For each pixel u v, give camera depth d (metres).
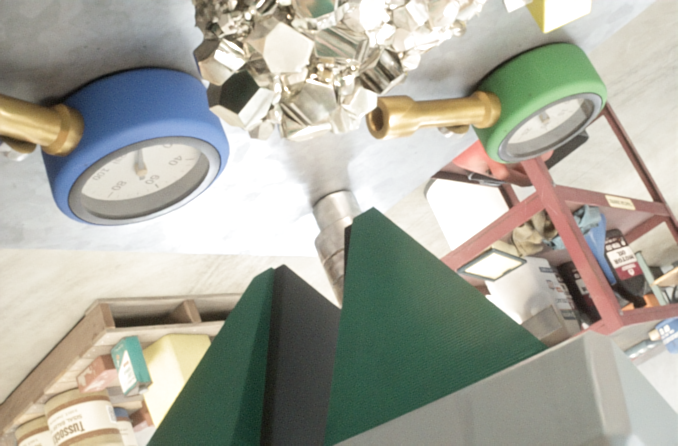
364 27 0.180
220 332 0.114
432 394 0.077
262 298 0.113
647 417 0.063
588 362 0.062
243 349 0.107
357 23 0.180
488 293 2.218
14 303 2.453
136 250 0.365
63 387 2.903
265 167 0.344
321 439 0.104
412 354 0.083
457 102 0.332
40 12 0.217
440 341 0.081
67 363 2.779
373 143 0.363
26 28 0.220
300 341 0.111
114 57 0.246
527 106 0.333
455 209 2.773
